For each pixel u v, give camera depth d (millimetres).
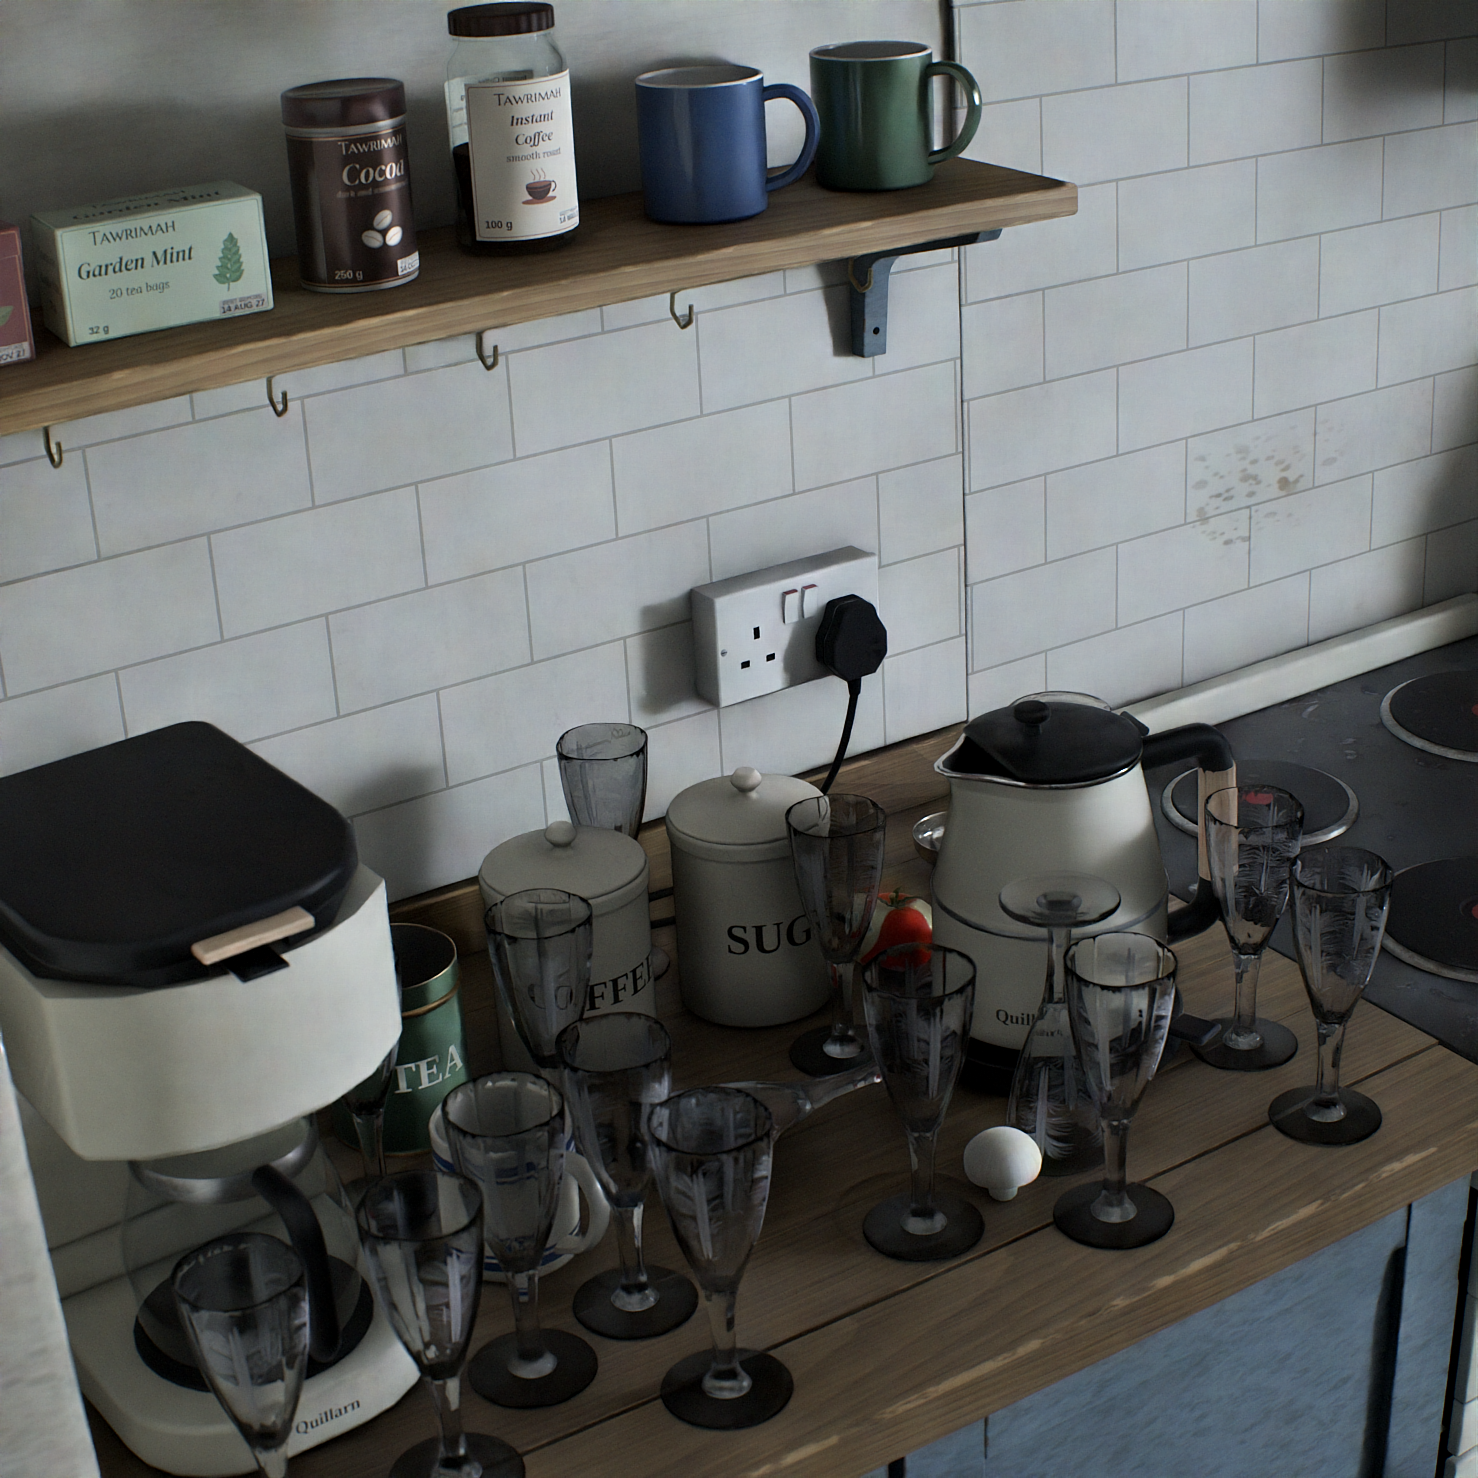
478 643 1795
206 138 1570
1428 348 2241
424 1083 1604
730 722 1941
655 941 1874
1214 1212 1517
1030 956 1616
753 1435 1349
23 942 1218
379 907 1305
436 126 1655
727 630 1868
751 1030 1748
